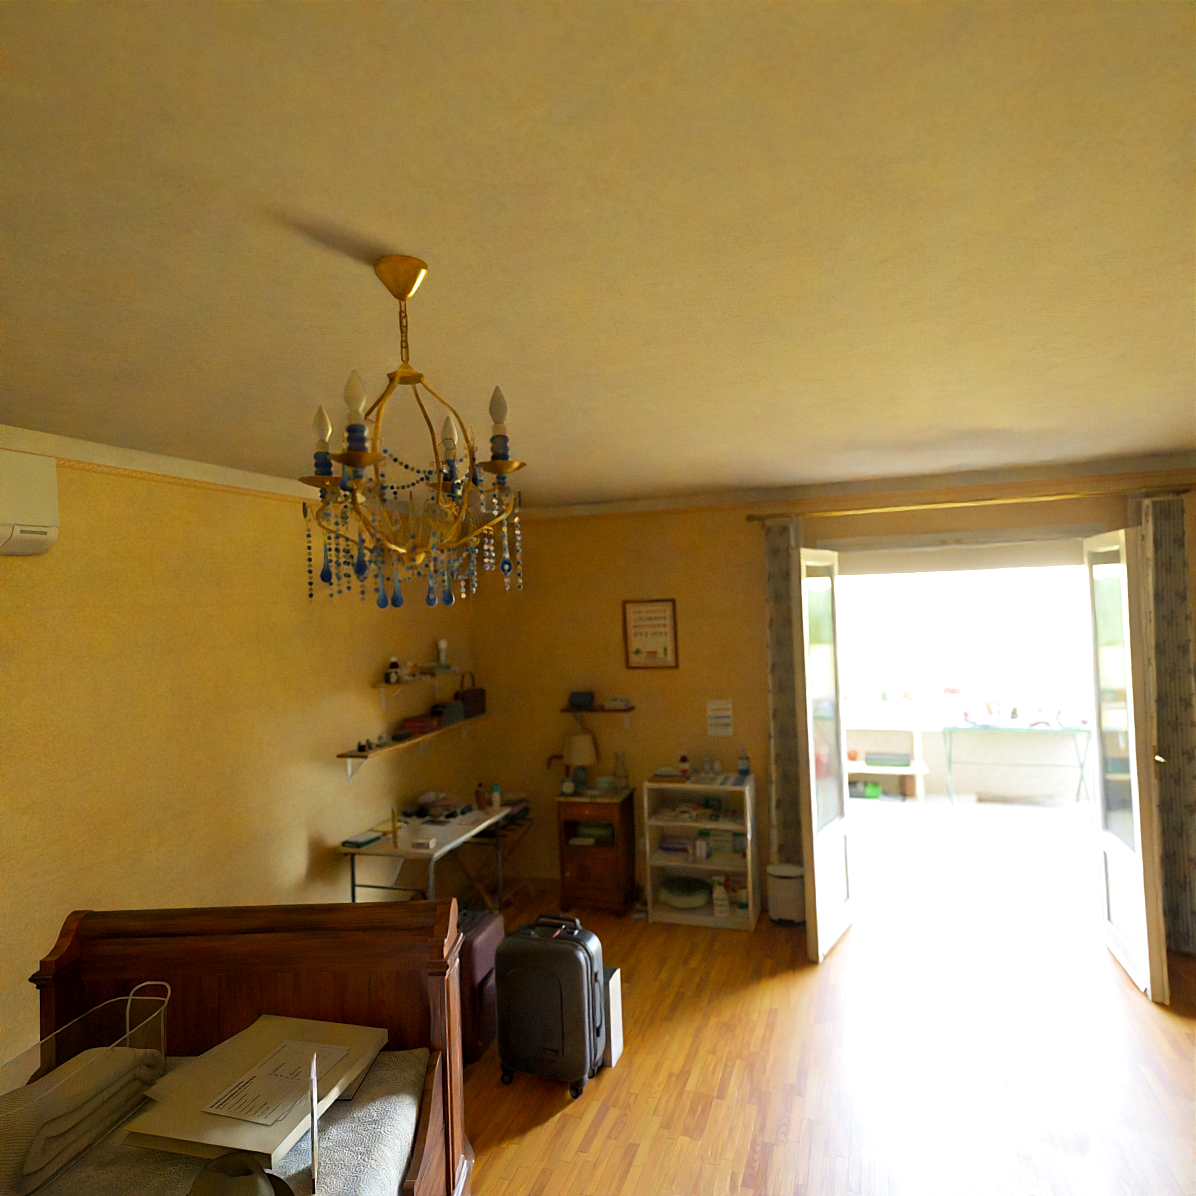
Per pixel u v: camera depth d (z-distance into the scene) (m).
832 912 4.389
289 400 2.403
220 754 3.364
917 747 7.021
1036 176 1.272
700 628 4.992
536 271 1.537
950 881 5.223
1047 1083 3.118
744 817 4.692
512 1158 2.799
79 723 2.788
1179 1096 3.032
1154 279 1.734
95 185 1.191
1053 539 4.379
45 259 1.427
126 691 2.962
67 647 2.758
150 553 3.081
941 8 0.898
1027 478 4.417
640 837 5.122
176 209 1.264
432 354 2.015
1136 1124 2.883
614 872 4.815
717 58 0.959
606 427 2.939
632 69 0.971
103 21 0.872
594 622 5.213
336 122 1.054
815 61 0.973
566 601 5.274
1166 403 2.966
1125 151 1.215
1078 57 0.995
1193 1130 2.851
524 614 5.369
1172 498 4.038
